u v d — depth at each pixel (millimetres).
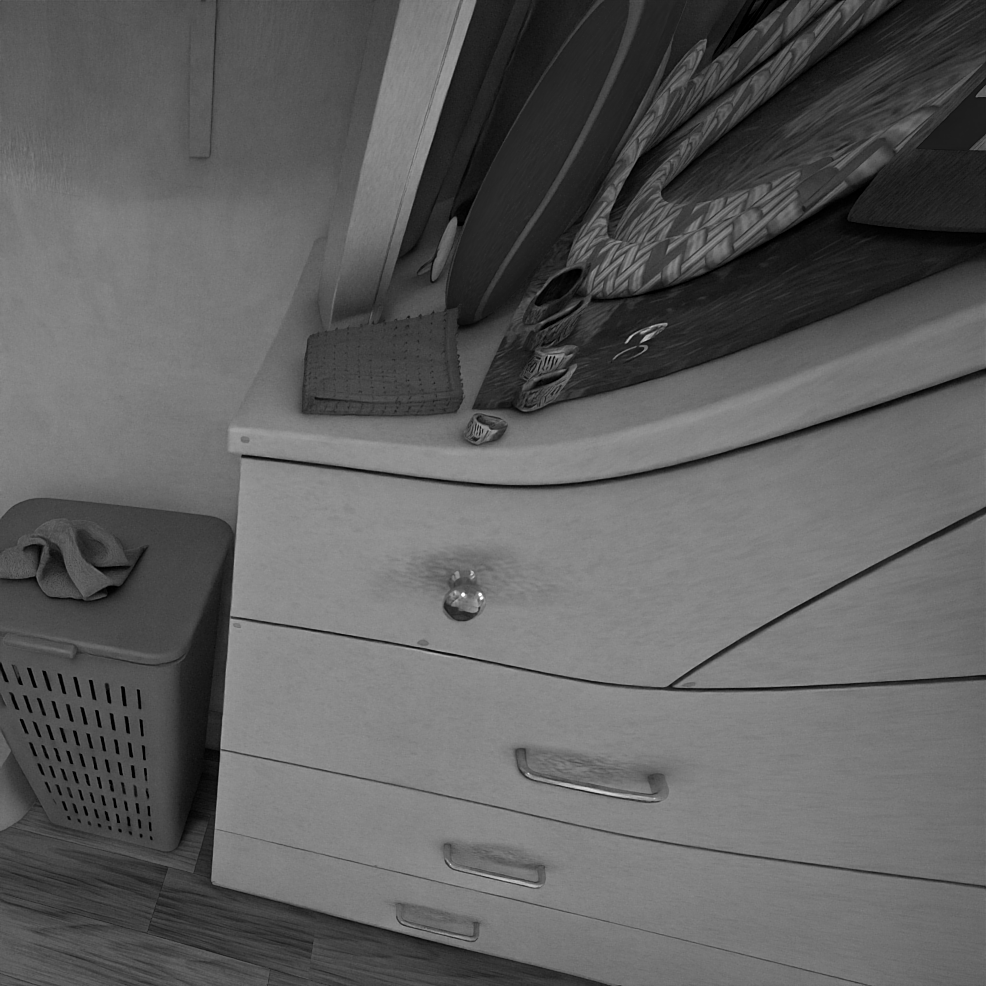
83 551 738
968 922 609
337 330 425
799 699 448
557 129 389
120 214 617
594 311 400
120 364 701
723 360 346
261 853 881
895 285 338
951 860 554
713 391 333
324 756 644
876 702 448
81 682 745
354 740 608
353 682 542
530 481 350
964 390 340
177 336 661
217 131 575
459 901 824
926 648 420
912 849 549
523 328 412
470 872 691
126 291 648
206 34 557
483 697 509
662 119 429
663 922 716
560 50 399
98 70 586
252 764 696
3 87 614
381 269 434
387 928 1033
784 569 384
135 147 594
